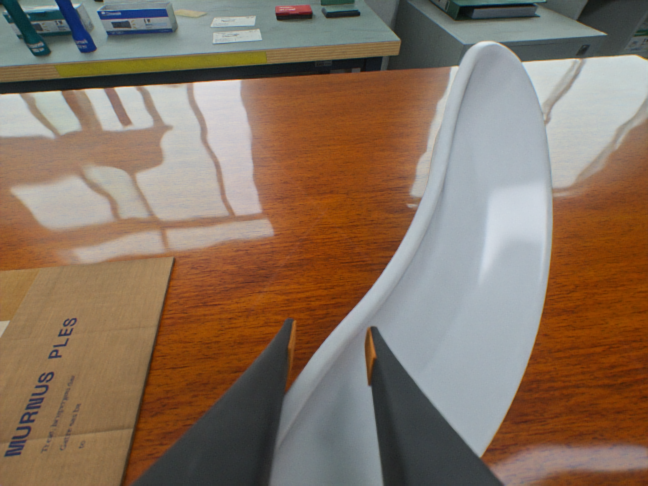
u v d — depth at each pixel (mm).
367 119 465
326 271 287
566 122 450
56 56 600
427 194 158
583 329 247
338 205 344
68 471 190
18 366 231
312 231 320
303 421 141
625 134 428
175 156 410
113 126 463
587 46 876
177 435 204
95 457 194
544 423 205
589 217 327
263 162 399
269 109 490
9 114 492
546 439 200
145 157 410
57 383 223
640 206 336
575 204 340
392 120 462
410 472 76
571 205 339
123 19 656
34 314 259
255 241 312
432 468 76
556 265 287
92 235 321
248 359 236
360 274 284
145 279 280
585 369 227
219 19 738
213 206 347
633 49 1118
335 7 750
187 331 251
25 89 648
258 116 476
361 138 431
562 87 523
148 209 345
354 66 701
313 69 694
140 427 208
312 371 121
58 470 190
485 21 952
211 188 367
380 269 288
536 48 862
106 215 340
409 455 80
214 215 337
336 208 341
